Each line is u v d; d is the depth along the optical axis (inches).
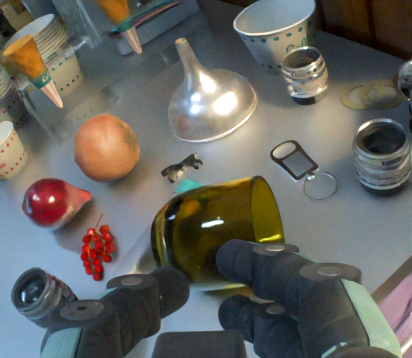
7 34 51.08
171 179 16.43
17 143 22.00
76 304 5.75
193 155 16.97
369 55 17.64
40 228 17.95
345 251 11.68
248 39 17.88
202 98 17.27
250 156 16.03
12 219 19.35
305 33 17.27
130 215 16.29
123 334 5.81
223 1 28.67
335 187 13.32
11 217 19.50
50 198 15.90
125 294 6.51
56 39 24.55
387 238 11.40
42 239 17.36
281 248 6.96
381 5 16.03
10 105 25.07
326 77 16.16
